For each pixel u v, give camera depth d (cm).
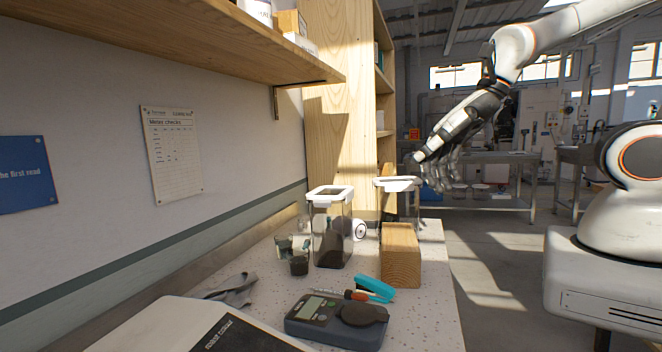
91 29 45.7
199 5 39.5
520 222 366.8
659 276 44.5
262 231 101.9
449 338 49.3
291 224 117.3
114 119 54.1
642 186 48.3
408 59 923.4
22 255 41.9
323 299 57.5
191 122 71.5
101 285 52.0
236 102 89.8
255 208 100.5
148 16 42.0
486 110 61.2
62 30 45.6
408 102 947.4
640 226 47.9
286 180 123.3
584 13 50.4
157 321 33.8
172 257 66.9
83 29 45.6
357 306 52.9
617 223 50.0
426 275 70.9
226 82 85.1
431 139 64.0
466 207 376.7
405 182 85.9
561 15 52.2
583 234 55.7
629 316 42.2
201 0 38.4
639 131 47.4
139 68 58.8
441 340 48.9
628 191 50.0
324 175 140.2
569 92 571.5
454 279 240.5
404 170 871.2
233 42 55.8
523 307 198.6
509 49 57.1
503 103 827.1
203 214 76.5
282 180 119.8
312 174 142.1
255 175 100.4
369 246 90.8
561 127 596.4
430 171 66.8
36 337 43.4
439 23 721.5
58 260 45.9
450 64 938.2
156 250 62.8
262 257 87.0
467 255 283.3
